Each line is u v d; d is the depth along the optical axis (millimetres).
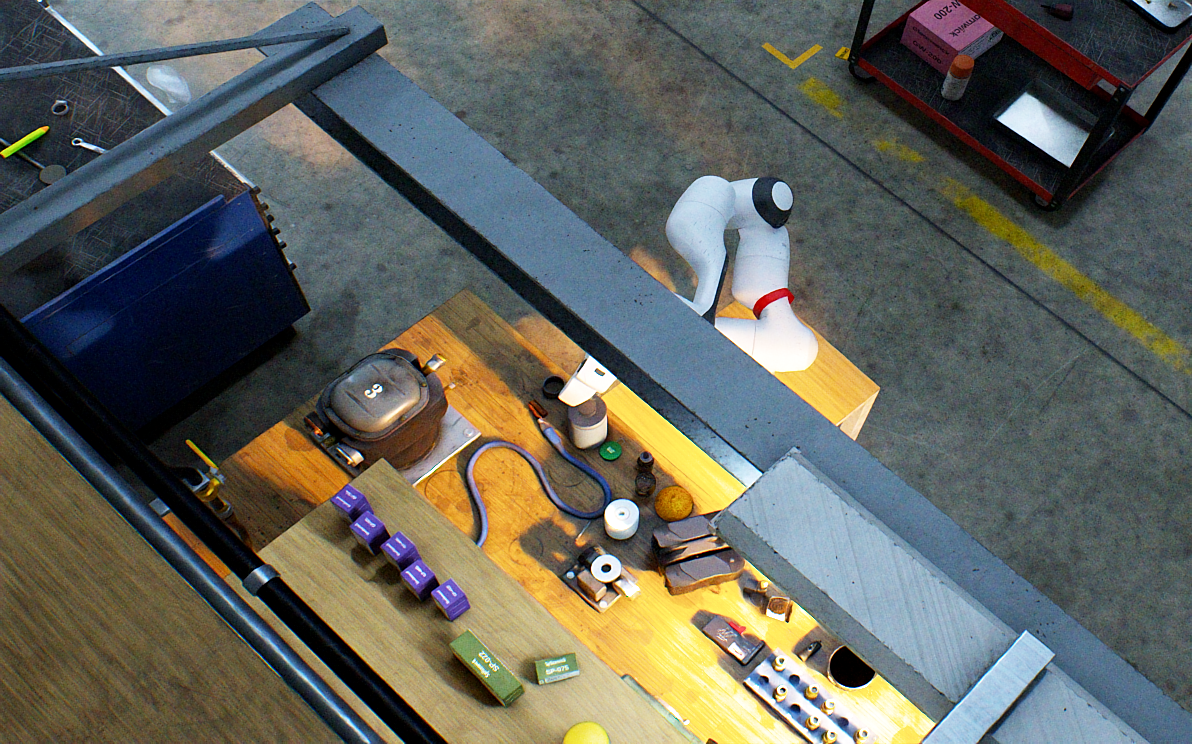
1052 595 3920
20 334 1633
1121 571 3979
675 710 2813
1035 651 1551
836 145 4643
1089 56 3896
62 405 3898
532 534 2969
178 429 3898
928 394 4203
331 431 2839
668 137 4587
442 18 4741
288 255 4215
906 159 4644
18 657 1368
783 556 1615
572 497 3020
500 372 3154
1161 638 3890
